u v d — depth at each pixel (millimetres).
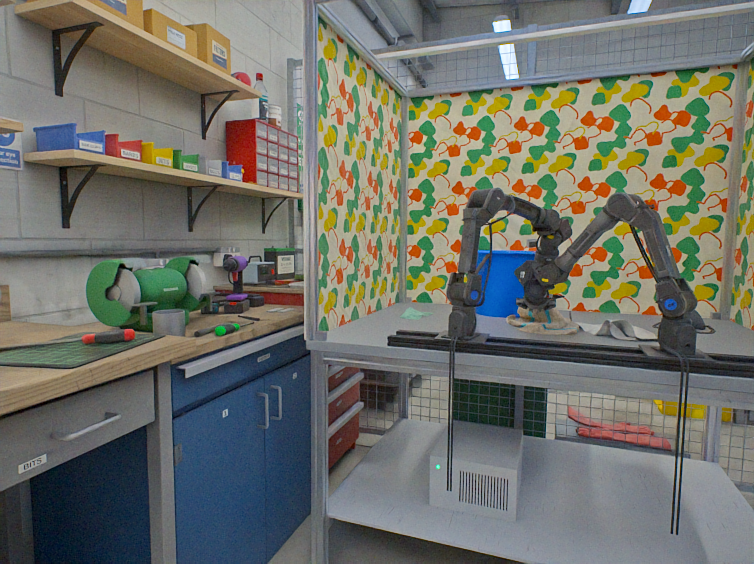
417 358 1364
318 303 1492
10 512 1312
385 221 2157
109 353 946
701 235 1952
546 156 2132
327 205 1593
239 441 1485
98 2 1345
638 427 2180
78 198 1534
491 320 1871
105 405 951
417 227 2367
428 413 3131
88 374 856
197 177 1757
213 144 2140
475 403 2427
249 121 2152
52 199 1454
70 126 1318
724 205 1916
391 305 2281
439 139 2293
